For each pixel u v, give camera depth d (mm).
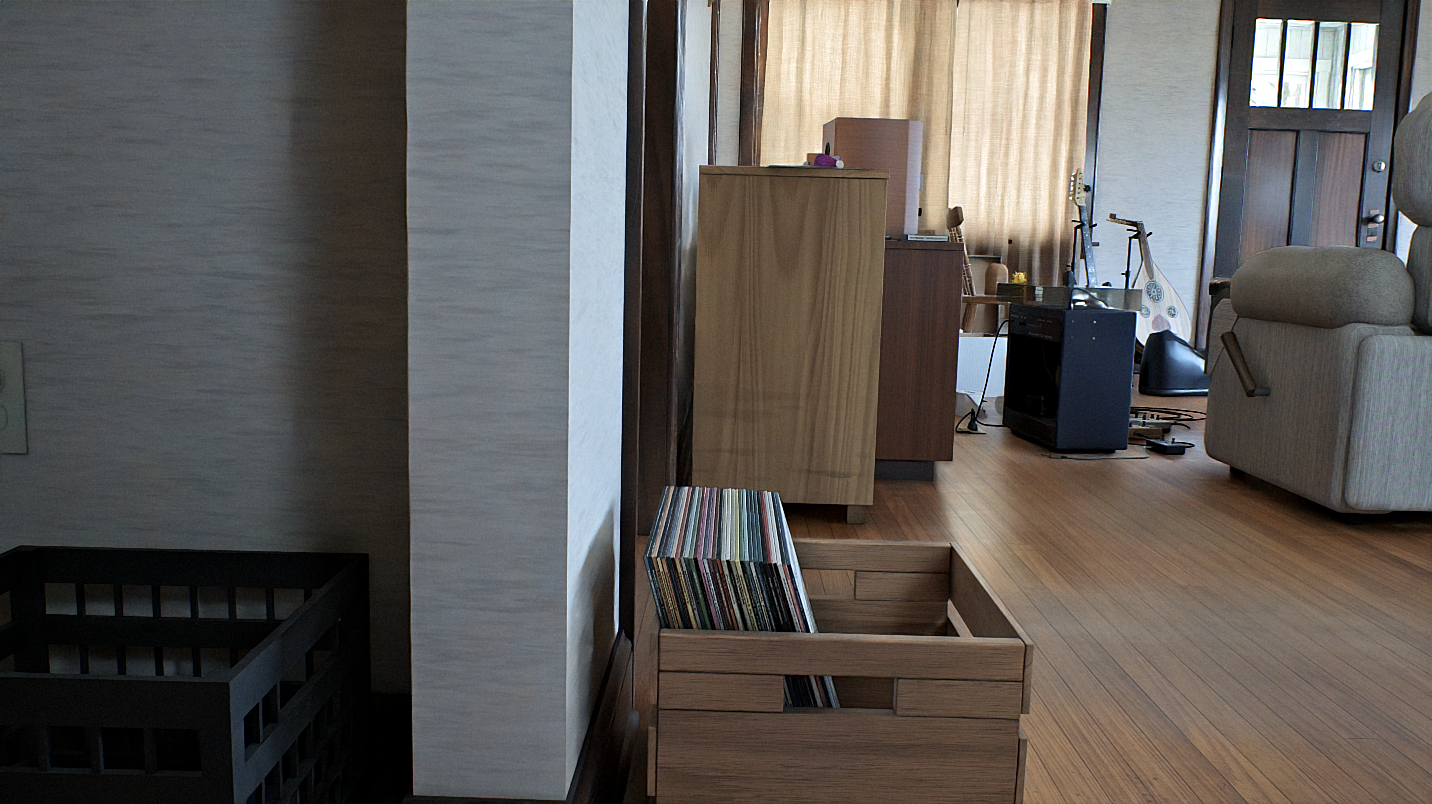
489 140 895
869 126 3000
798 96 5918
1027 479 3101
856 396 2480
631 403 1376
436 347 917
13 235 1127
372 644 1180
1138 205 6103
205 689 788
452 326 915
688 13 2808
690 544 1075
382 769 1179
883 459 3035
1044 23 5878
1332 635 1837
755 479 2506
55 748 1180
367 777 1141
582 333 995
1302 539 2492
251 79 1105
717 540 1094
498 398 923
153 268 1130
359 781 1113
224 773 797
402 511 1161
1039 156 5955
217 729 792
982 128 5973
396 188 1118
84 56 1103
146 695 788
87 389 1147
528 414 924
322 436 1151
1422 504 2552
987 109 5970
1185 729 1449
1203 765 1344
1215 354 3280
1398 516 2753
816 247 2438
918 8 5887
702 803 1028
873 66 5887
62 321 1138
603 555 1217
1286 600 2027
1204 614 1934
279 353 1141
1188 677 1634
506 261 908
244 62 1103
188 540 1167
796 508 2667
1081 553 2323
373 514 1162
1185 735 1430
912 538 2410
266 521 1164
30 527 1167
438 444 928
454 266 909
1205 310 6161
